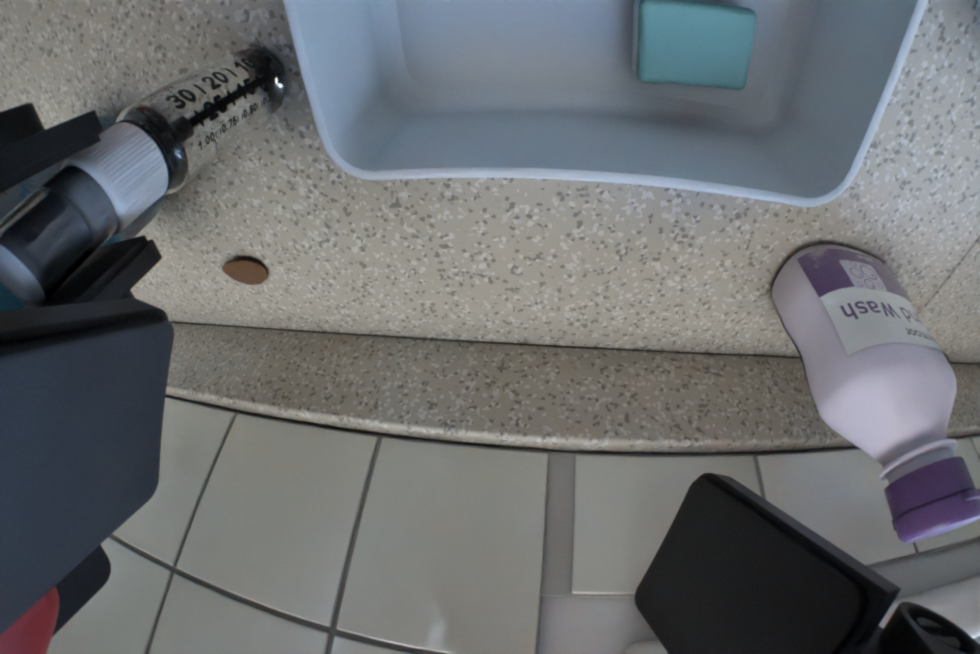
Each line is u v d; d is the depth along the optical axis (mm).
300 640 131
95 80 110
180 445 192
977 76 76
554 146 103
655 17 86
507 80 118
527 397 204
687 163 98
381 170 100
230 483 179
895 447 102
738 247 161
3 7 74
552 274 187
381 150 107
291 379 215
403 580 152
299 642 130
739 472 177
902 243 140
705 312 195
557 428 192
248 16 101
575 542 162
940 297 158
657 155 100
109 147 63
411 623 140
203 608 134
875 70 63
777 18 86
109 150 62
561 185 151
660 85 112
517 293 199
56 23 86
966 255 134
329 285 207
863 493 158
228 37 106
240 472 184
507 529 168
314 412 201
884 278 132
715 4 81
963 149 98
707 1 86
